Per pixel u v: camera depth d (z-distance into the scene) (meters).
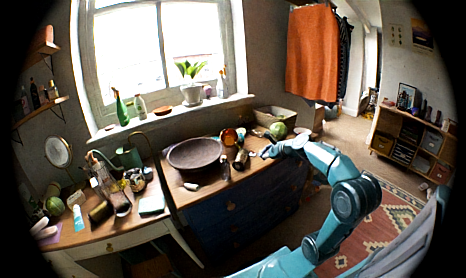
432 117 0.849
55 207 0.294
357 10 1.752
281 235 0.993
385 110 1.330
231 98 0.965
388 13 0.888
